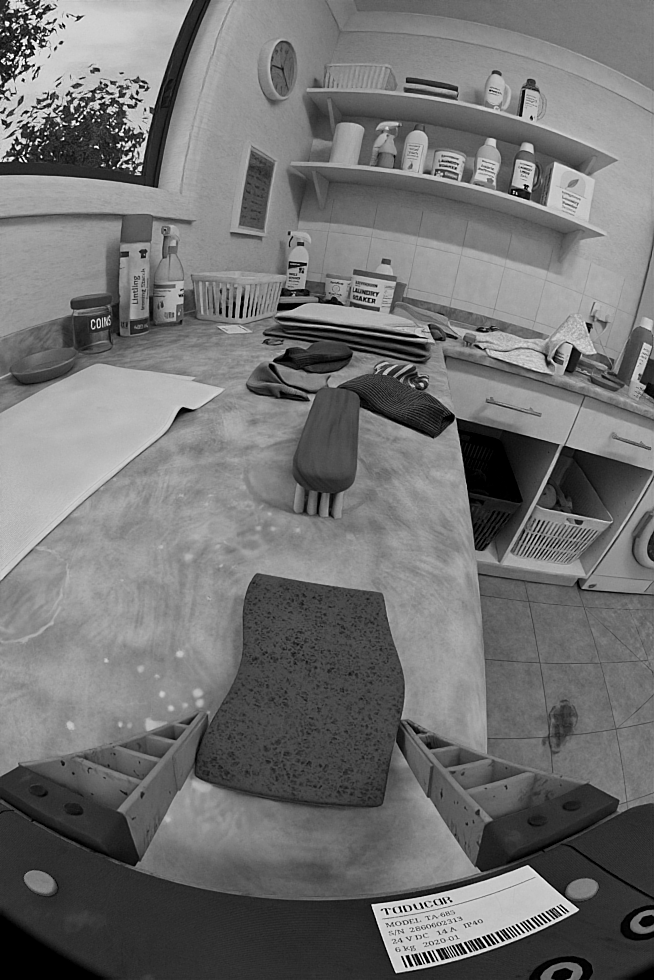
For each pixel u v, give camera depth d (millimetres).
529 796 55
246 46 492
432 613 179
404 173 1005
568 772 605
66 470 206
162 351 497
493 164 996
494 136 1024
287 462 288
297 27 601
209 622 149
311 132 1117
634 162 921
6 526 145
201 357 493
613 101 783
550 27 548
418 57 888
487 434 1684
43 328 387
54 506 178
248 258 1063
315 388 429
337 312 799
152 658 122
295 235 1205
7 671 78
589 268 1230
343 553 211
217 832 62
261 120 767
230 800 76
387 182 1153
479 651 162
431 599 188
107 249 486
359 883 52
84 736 75
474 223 1254
